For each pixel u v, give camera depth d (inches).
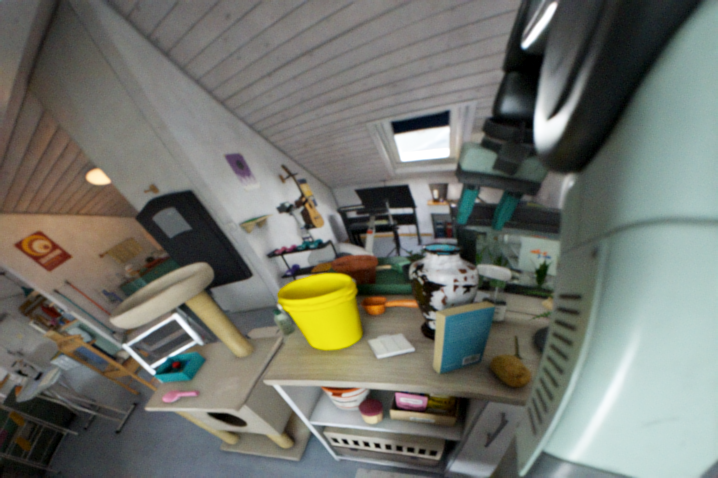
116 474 76.97
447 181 45.51
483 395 18.93
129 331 106.80
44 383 52.50
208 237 47.62
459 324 14.61
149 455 74.41
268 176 37.20
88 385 115.54
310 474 56.29
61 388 86.85
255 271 67.19
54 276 57.73
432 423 31.44
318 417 36.98
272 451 59.26
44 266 50.55
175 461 69.79
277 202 49.00
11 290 86.97
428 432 31.53
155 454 73.63
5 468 62.95
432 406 31.09
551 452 3.12
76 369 138.87
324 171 46.72
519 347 18.99
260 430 47.06
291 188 48.16
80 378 126.48
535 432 3.64
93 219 49.22
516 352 18.82
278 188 44.19
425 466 46.73
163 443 74.17
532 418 3.94
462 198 5.26
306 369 24.89
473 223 12.99
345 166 42.37
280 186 44.02
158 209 33.56
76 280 67.74
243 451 61.82
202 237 47.54
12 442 80.01
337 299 17.78
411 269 14.26
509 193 4.13
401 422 33.06
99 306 85.28
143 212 33.81
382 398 35.11
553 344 2.95
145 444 76.98
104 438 87.41
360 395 31.82
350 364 23.55
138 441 78.84
